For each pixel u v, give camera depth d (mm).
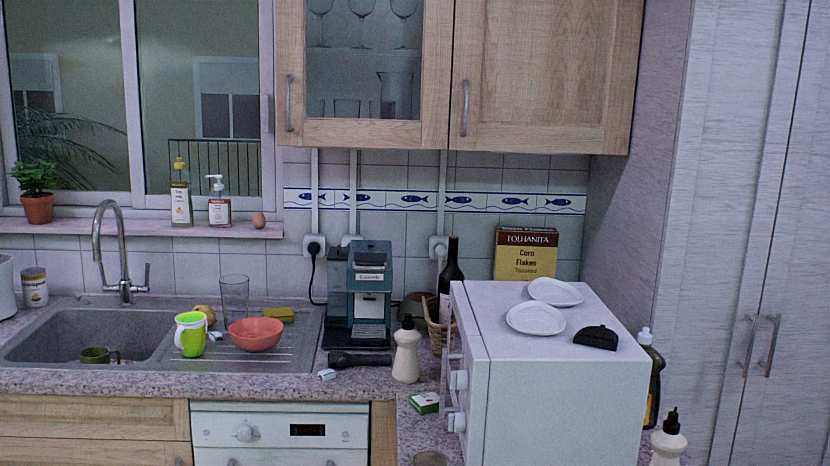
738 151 1528
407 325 1644
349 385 1654
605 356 1258
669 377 1675
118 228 2030
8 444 1678
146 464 1710
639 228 1722
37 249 2129
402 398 1601
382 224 2159
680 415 1706
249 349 1776
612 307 1908
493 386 1249
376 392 1640
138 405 1672
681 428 1717
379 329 1883
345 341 1864
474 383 1246
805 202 1568
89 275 2160
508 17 1690
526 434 1279
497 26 1696
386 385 1661
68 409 1663
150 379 1642
